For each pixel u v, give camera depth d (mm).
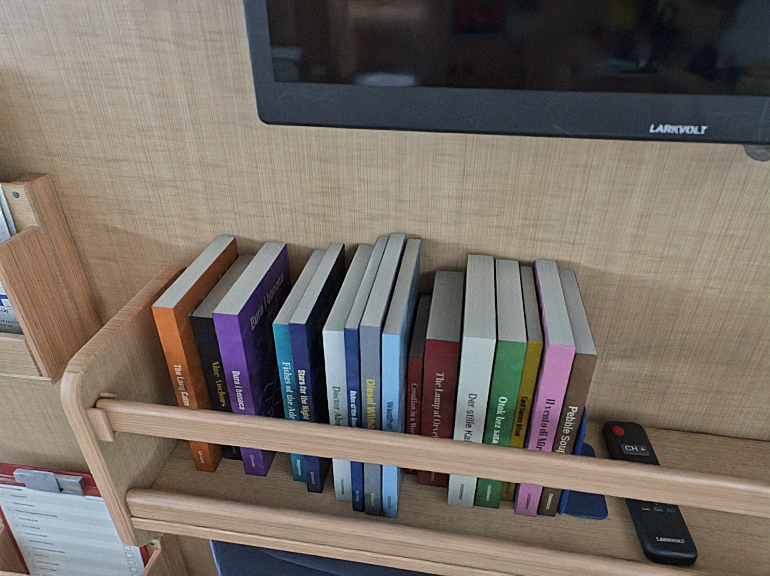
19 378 565
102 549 820
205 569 894
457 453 384
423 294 530
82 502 775
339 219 510
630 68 319
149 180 521
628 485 374
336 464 475
